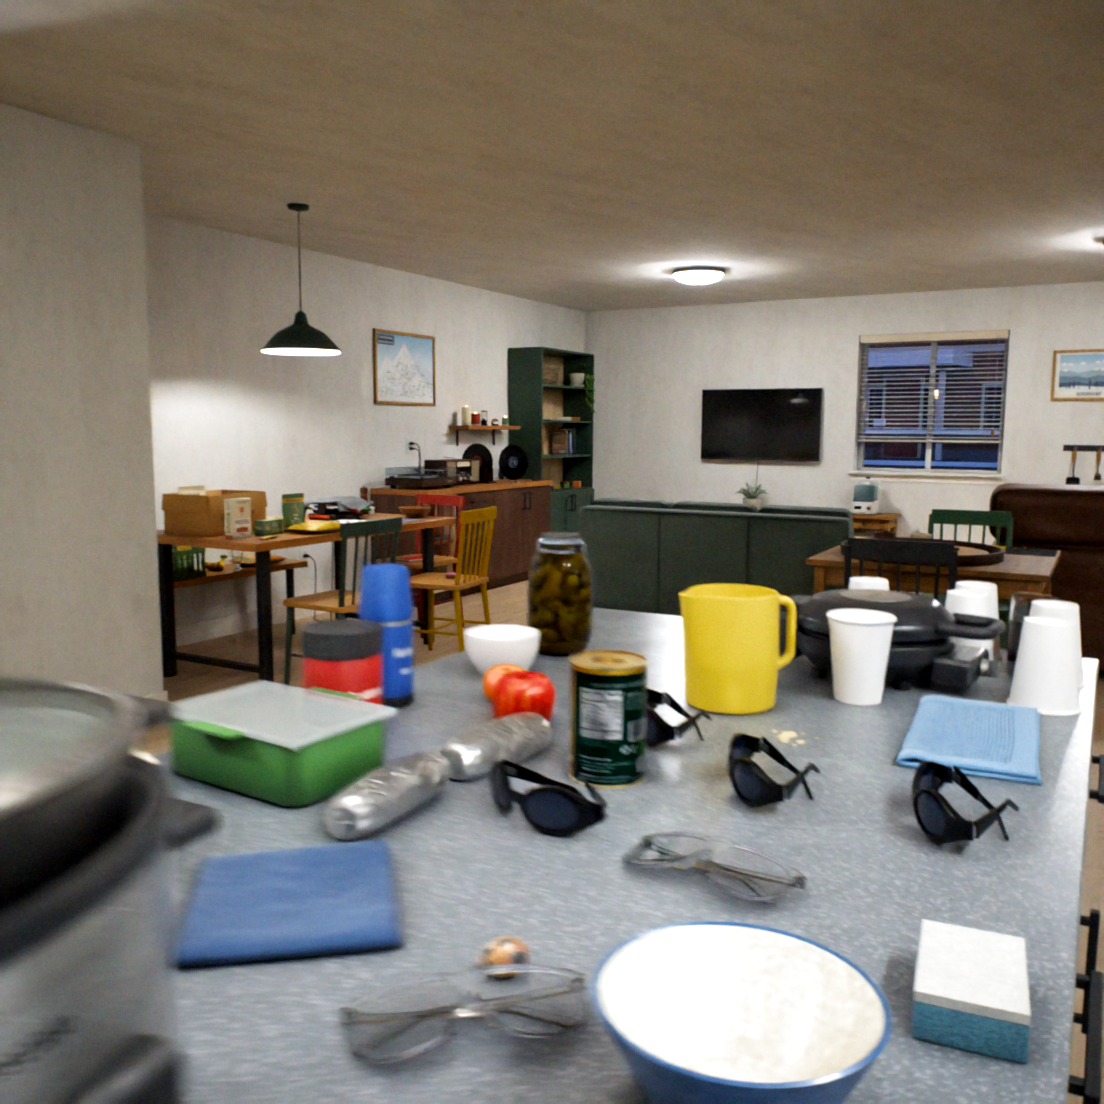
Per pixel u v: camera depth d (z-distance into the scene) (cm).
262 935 69.3
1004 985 59.8
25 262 373.5
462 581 539.9
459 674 147.2
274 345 518.6
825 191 489.8
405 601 128.2
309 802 95.4
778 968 57.3
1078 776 105.1
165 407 567.9
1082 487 502.9
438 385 794.4
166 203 523.8
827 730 120.7
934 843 87.9
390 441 746.3
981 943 64.7
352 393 705.8
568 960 68.2
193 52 312.1
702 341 943.9
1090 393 789.6
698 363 948.1
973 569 391.6
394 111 369.3
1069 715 127.4
